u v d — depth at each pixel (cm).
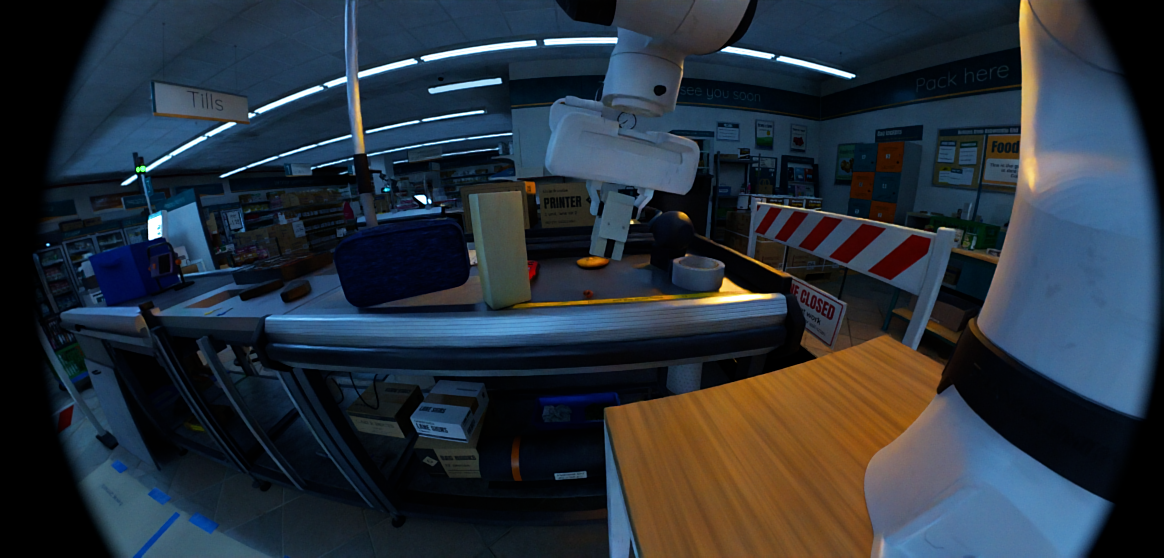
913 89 232.0
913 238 53.4
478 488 74.3
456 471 76.1
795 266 260.2
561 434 82.9
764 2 207.6
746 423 21.4
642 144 30.8
